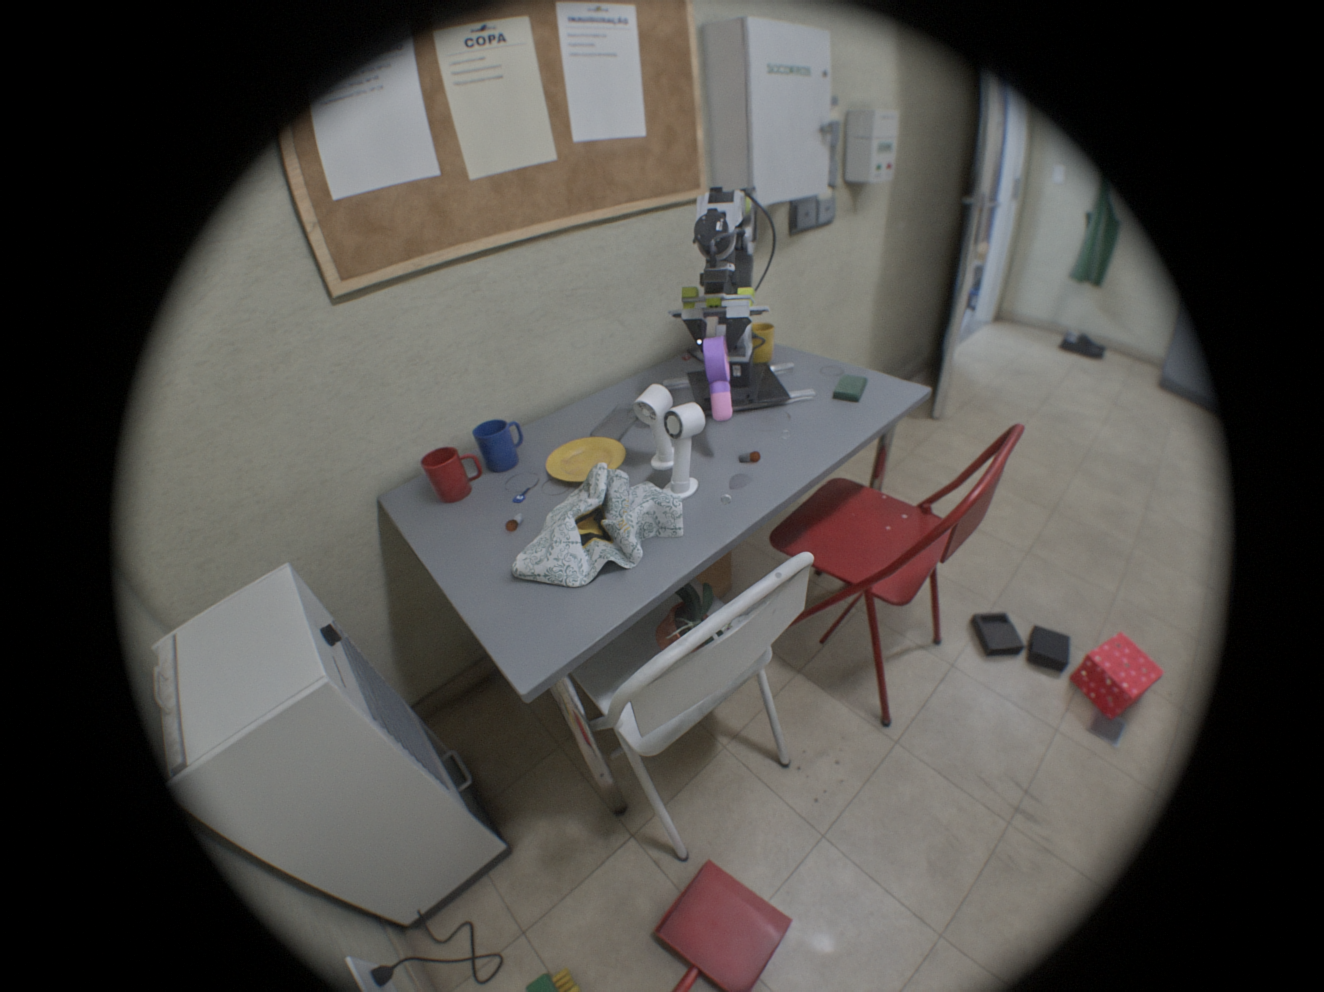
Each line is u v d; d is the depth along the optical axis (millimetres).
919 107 1753
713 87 1128
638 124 1063
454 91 791
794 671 1469
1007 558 1714
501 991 923
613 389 1369
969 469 1135
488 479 1082
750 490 959
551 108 924
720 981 917
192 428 770
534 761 1333
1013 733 1241
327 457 970
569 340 1241
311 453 944
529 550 828
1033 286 3199
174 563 831
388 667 1299
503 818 1219
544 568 804
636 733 895
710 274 841
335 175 738
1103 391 2579
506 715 1448
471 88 807
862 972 898
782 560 1821
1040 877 969
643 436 1157
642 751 869
